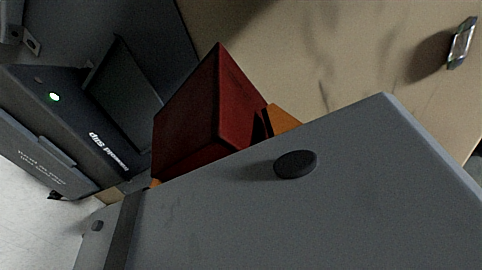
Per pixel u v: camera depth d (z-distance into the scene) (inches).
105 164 7.45
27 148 7.87
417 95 5.37
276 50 5.59
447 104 5.32
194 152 2.39
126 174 8.11
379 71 5.23
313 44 5.22
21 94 5.64
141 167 8.84
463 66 4.66
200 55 6.34
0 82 5.52
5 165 15.35
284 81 6.16
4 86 5.60
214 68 2.19
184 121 2.64
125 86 6.23
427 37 4.48
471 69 4.66
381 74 5.26
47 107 5.84
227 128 2.13
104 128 7.37
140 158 8.82
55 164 8.26
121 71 5.84
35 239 16.70
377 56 5.00
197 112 2.40
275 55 5.69
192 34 5.94
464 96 5.08
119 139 7.92
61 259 18.29
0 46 8.63
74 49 7.56
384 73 5.23
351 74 5.47
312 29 4.99
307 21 4.90
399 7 4.26
